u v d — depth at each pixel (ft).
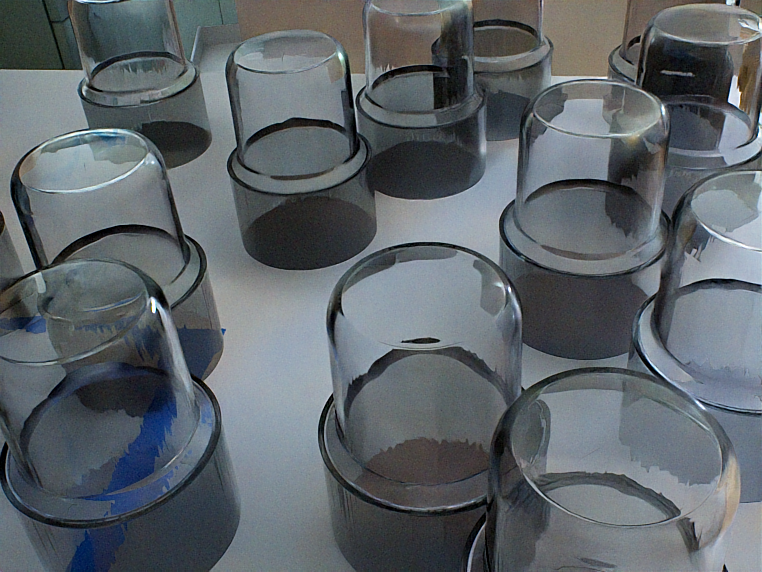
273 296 1.585
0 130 2.203
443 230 1.720
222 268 1.665
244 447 1.298
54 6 4.149
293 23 3.333
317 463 1.264
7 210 1.888
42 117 2.247
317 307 1.552
